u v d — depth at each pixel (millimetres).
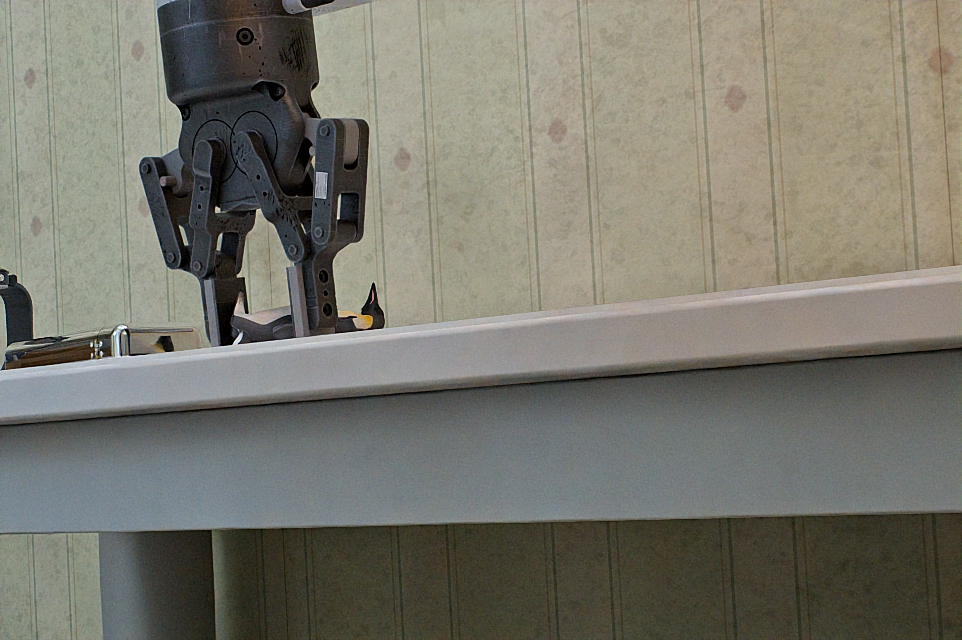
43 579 1688
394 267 1429
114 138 1630
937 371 774
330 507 985
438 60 1403
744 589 1238
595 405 880
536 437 902
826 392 806
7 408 1084
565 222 1330
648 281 1286
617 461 873
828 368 805
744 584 1238
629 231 1296
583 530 1319
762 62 1231
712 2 1255
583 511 885
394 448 958
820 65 1205
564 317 839
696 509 846
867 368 794
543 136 1342
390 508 960
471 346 871
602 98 1310
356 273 1454
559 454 893
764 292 787
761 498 825
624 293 1298
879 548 1178
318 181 1079
